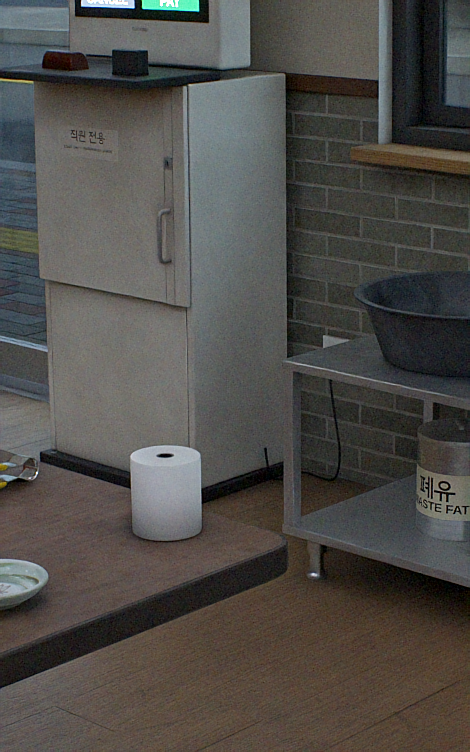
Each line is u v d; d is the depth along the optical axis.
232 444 4.192
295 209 4.231
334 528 3.624
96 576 1.732
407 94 4.004
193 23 3.955
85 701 3.133
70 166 4.155
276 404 4.281
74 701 3.133
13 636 1.592
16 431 4.699
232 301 4.102
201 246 3.995
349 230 4.136
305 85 4.119
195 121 3.908
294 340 4.322
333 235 4.174
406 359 3.448
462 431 3.549
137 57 3.836
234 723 3.048
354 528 3.623
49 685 3.196
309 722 3.051
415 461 4.155
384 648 3.347
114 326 4.194
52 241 4.253
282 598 3.589
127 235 4.076
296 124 4.173
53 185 4.208
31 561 1.771
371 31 3.969
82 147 4.114
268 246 4.157
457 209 3.919
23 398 5.002
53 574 1.737
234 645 3.366
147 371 4.152
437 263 3.989
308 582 3.671
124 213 4.068
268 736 3.001
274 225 4.159
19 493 1.971
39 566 1.692
